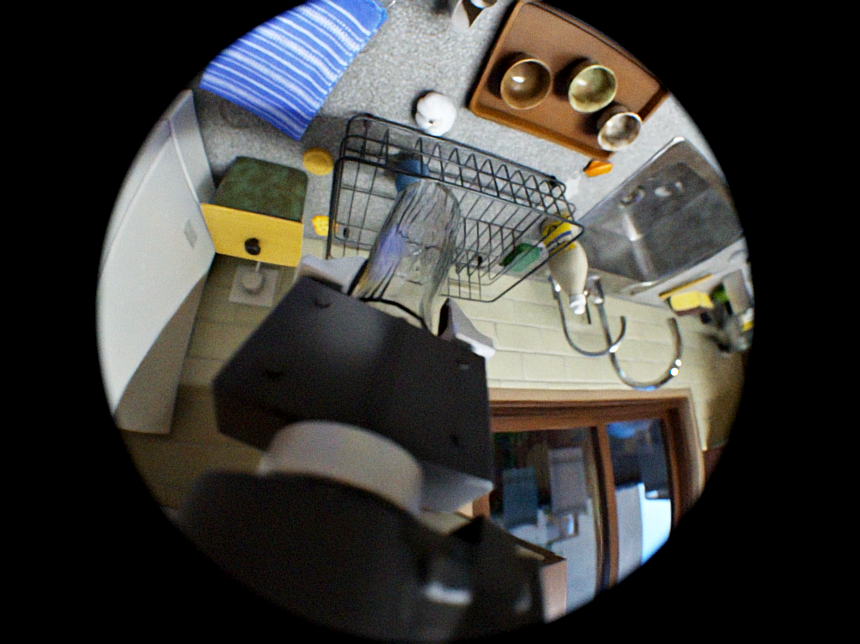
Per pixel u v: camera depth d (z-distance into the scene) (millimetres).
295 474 68
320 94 359
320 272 135
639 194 762
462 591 52
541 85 337
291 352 97
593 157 449
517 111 398
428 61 340
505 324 778
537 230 665
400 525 54
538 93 343
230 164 470
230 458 461
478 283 747
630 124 382
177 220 381
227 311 549
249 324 557
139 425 319
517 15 268
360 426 89
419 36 311
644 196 768
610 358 781
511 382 716
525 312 821
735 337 991
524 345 774
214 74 311
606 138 407
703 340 1162
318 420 85
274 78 336
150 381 352
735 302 807
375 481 71
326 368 99
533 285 872
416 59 337
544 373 763
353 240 690
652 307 1079
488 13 283
